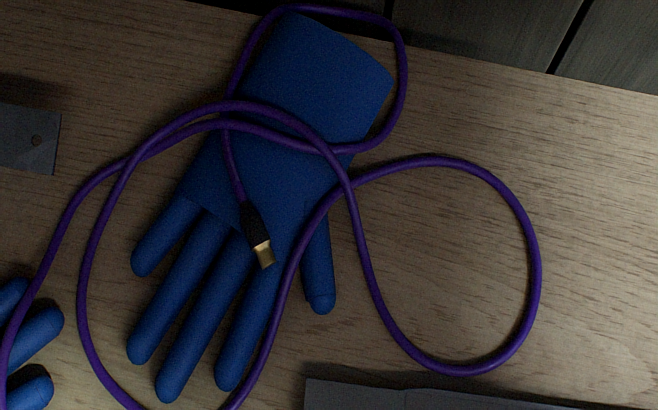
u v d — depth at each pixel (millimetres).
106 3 537
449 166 499
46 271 460
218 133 481
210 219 463
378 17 546
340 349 462
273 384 455
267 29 533
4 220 484
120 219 486
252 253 462
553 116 517
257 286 452
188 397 451
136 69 521
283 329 465
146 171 497
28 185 492
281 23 511
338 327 467
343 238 485
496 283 478
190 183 469
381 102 498
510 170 503
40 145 453
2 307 445
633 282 480
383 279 477
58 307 467
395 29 532
